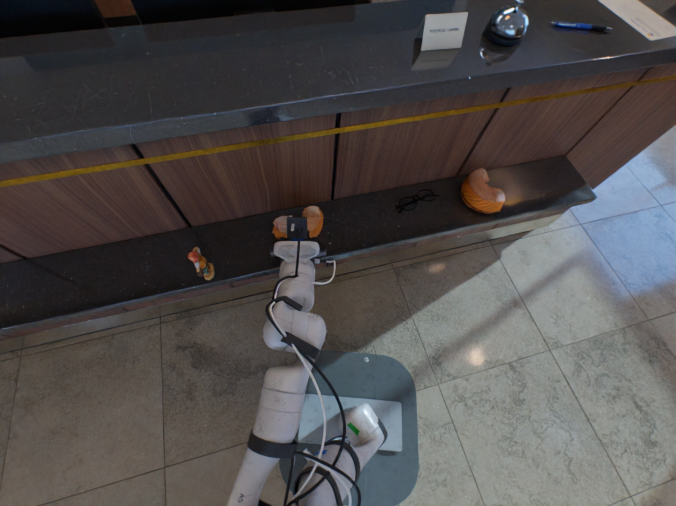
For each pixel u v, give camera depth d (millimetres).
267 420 452
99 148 542
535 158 1048
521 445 1319
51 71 568
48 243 791
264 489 1213
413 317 1546
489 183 1003
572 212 1879
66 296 779
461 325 1539
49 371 1365
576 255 1746
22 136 497
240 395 1356
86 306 770
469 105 751
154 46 614
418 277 1643
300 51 628
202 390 1358
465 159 961
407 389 1118
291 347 496
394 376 1136
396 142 799
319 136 714
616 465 1302
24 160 578
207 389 1361
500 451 1306
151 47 612
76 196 683
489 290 1629
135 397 1335
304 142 718
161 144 624
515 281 1658
